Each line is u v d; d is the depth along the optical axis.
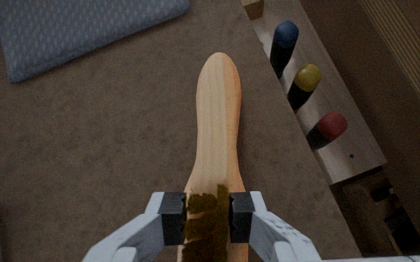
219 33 0.155
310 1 0.382
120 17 0.154
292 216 0.127
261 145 0.136
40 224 0.127
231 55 0.151
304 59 0.384
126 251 0.064
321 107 0.363
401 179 0.328
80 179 0.133
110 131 0.140
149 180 0.132
